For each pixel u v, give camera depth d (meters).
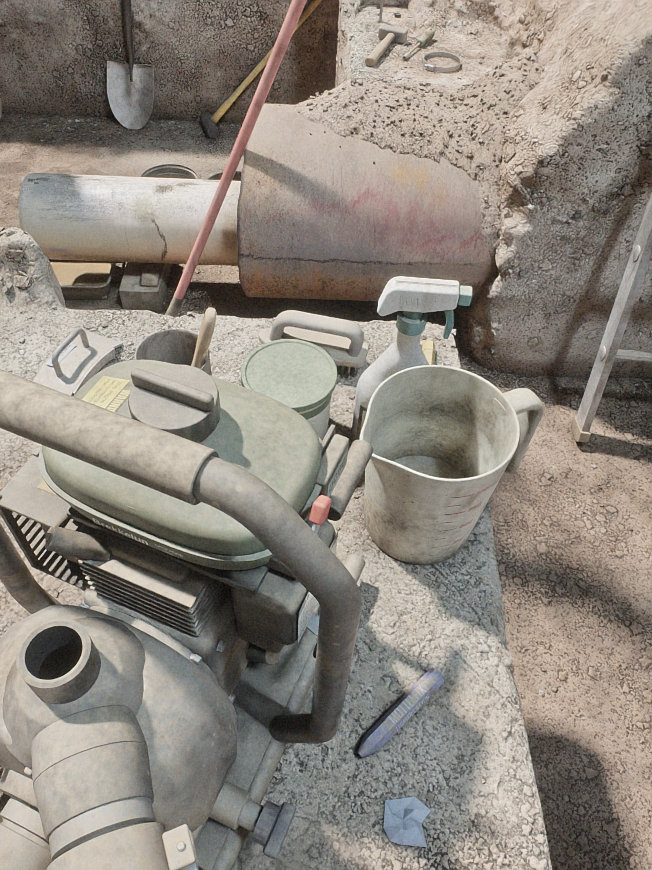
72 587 0.783
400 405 0.791
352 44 2.357
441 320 2.535
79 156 3.141
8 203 2.887
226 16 3.087
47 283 1.076
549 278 2.086
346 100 2.080
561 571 1.896
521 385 2.341
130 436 0.360
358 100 2.083
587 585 1.873
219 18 3.093
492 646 0.760
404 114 2.058
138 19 3.084
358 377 1.012
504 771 0.679
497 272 2.163
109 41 3.148
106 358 0.995
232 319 1.080
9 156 3.117
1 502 0.536
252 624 0.526
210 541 0.456
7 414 0.374
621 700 1.679
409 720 0.705
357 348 0.971
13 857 0.459
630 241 1.990
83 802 0.405
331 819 0.646
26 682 0.417
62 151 3.163
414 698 0.703
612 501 2.053
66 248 2.295
